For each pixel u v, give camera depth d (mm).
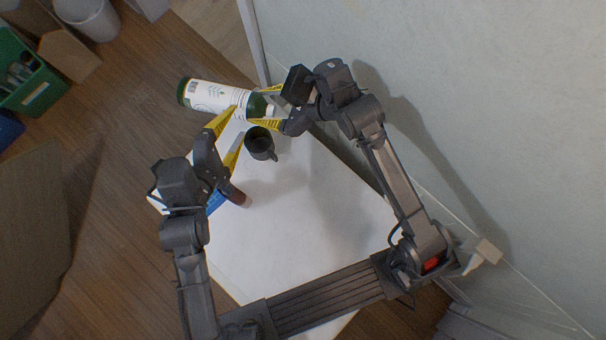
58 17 2154
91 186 2071
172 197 648
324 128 1349
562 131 502
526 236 830
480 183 795
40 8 2014
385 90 783
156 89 2170
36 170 1521
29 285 1722
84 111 2148
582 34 377
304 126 797
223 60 2196
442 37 532
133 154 2102
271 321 1096
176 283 1979
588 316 921
